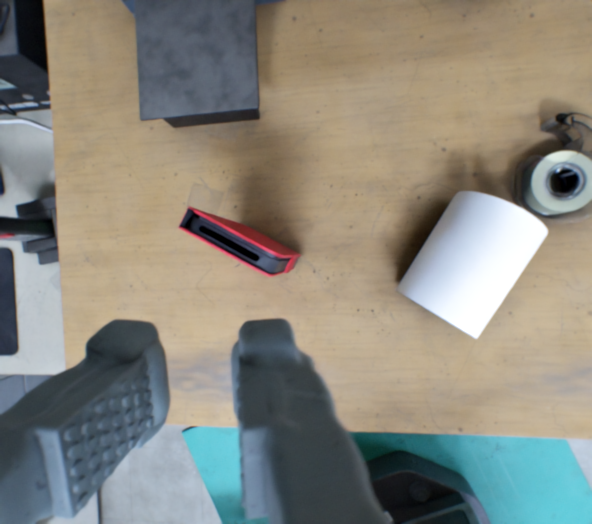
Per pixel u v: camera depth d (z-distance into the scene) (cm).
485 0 33.6
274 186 37.2
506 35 33.5
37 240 55.4
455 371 35.2
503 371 34.5
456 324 27.5
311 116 36.4
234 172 37.8
